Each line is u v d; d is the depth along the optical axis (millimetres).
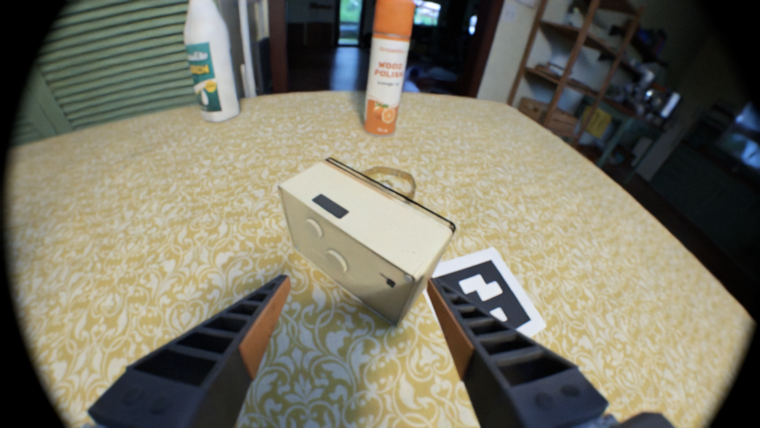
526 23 1224
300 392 124
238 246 197
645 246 278
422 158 350
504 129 519
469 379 58
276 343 145
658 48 1401
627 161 2154
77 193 201
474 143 422
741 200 1479
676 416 103
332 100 497
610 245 267
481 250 233
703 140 2044
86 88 377
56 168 228
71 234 158
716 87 1708
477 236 247
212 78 315
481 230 255
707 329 166
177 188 239
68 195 194
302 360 140
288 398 120
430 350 157
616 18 1267
